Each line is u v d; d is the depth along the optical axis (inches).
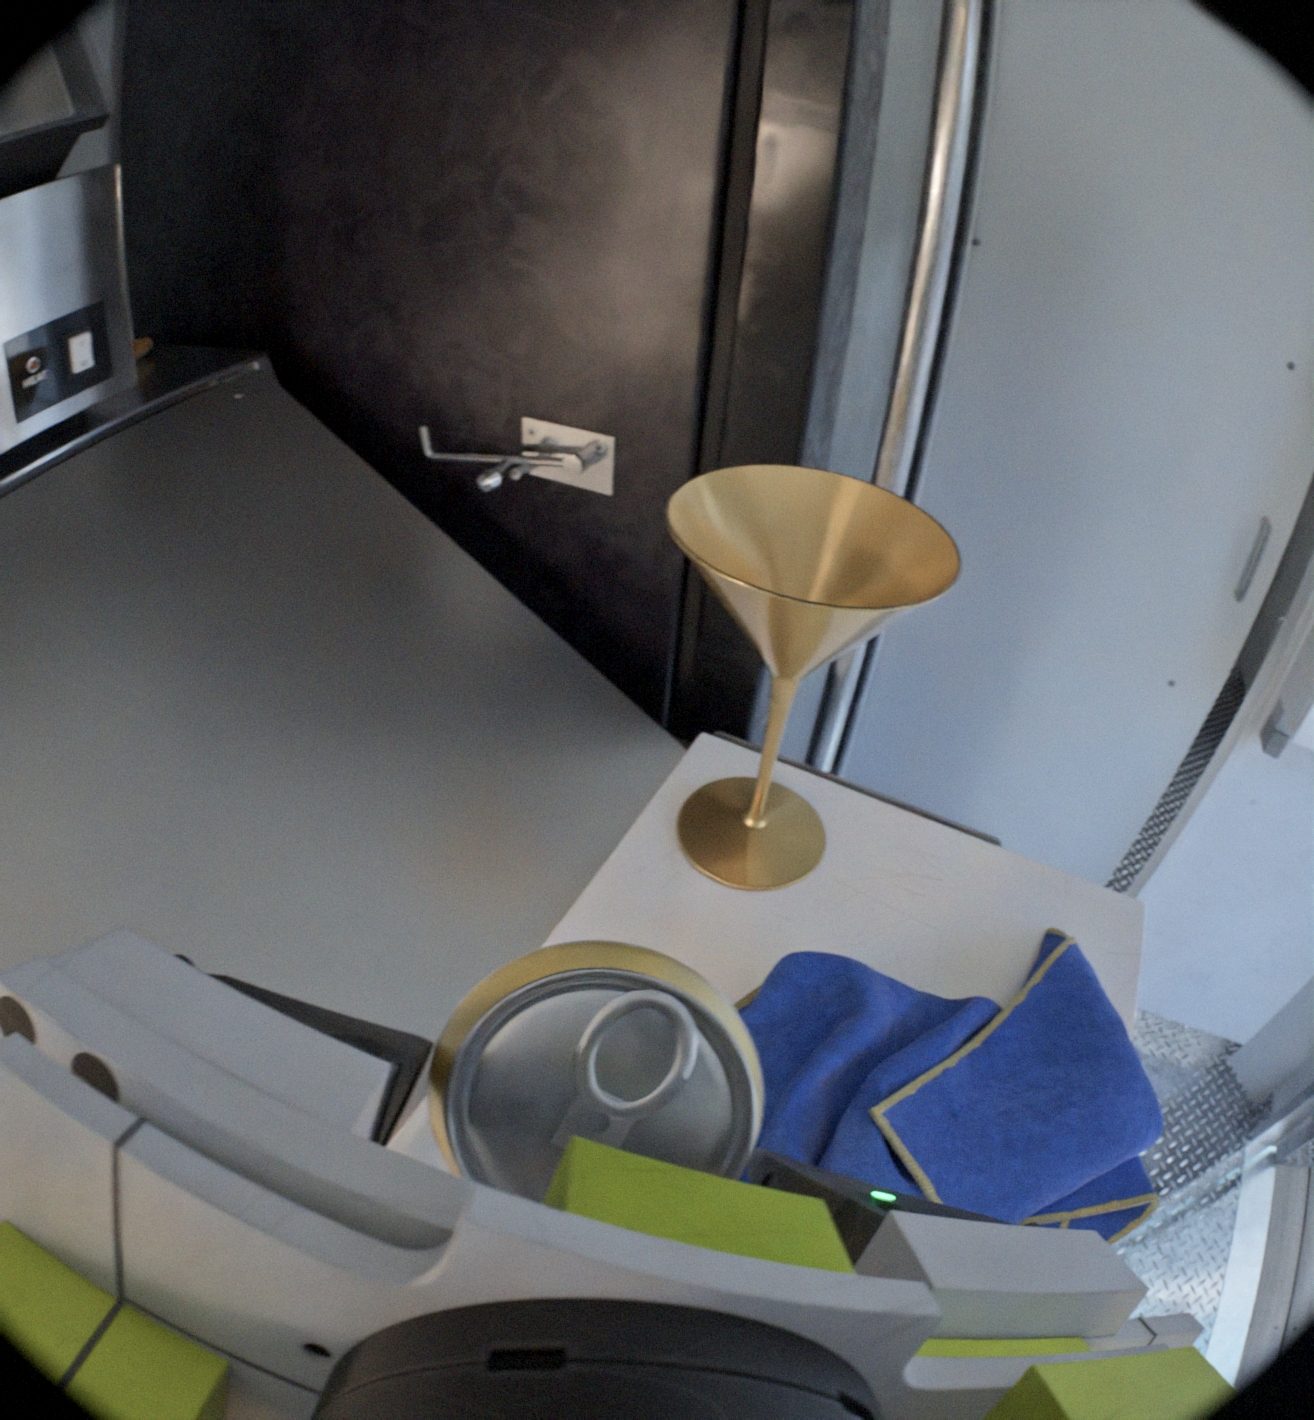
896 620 10.99
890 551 12.98
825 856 15.88
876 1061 11.86
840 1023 12.03
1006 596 43.90
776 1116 10.54
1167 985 49.90
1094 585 40.70
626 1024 5.44
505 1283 2.09
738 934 14.36
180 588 13.82
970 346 36.92
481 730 15.81
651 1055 5.39
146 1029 2.80
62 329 12.45
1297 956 42.47
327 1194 2.47
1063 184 29.28
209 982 3.57
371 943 12.54
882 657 50.30
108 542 13.35
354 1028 4.79
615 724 17.58
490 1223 2.12
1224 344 29.53
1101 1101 10.41
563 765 16.36
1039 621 43.66
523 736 16.24
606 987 5.54
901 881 15.47
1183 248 27.92
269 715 13.63
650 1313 2.04
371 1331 2.07
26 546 12.24
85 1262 2.02
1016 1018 12.24
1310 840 38.20
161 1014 3.04
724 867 15.30
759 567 13.55
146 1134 2.20
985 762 50.74
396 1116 5.10
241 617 14.26
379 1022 11.90
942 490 42.34
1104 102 25.35
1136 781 45.65
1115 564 39.38
